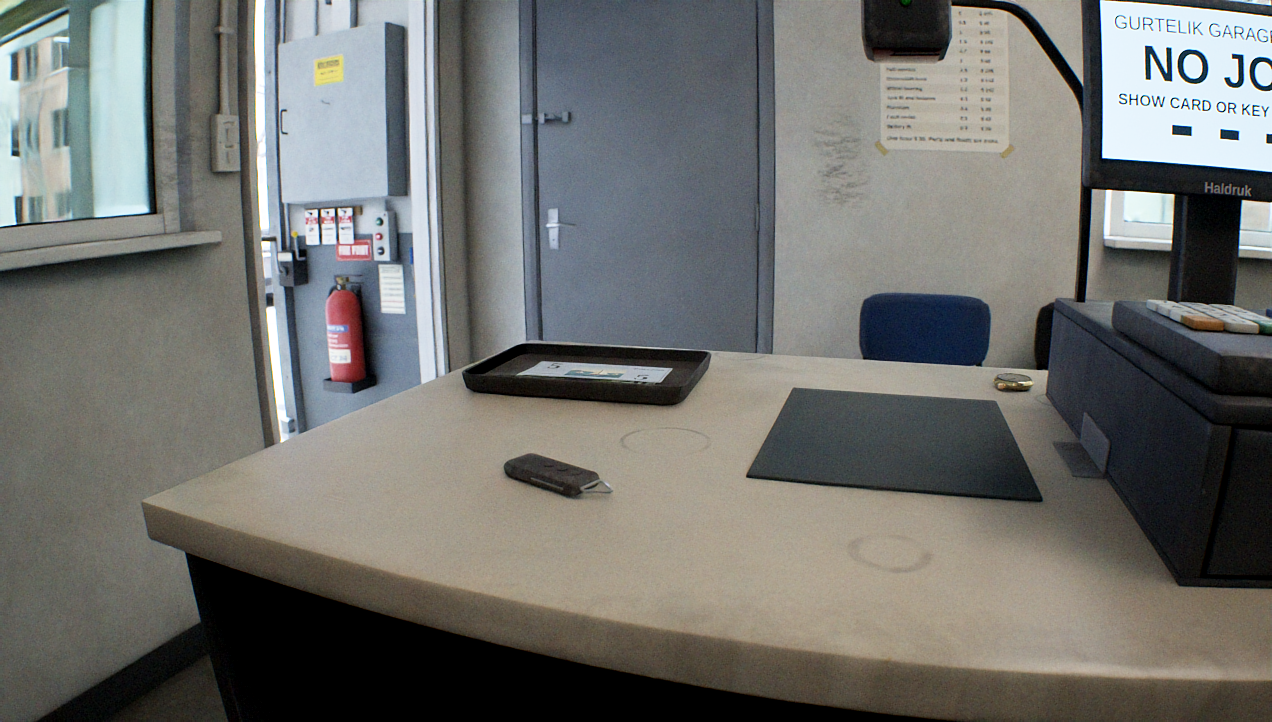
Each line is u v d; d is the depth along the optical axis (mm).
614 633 350
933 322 2224
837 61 2297
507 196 2795
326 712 627
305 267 3185
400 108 2850
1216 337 358
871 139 2312
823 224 2421
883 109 2278
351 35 2759
